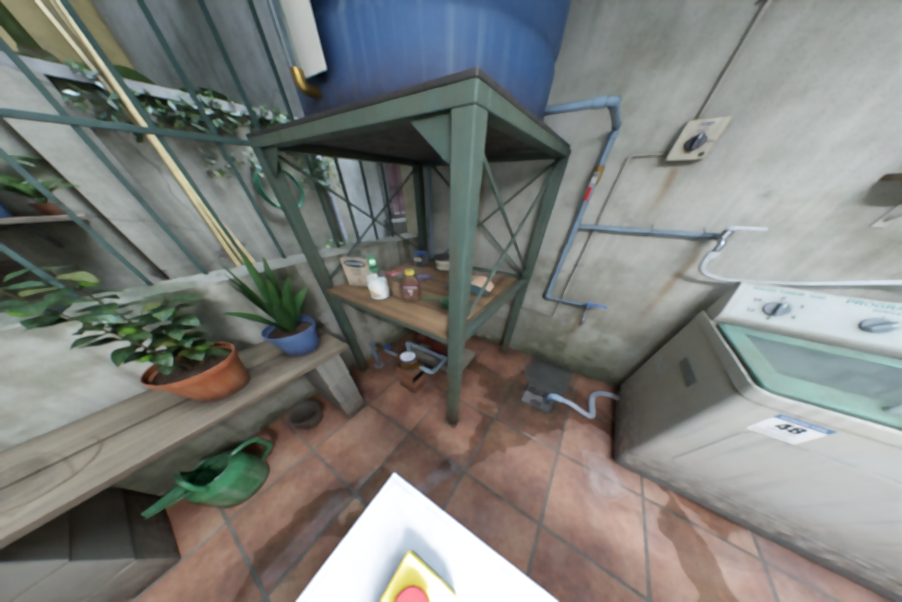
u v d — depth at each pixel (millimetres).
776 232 651
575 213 893
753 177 618
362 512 775
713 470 642
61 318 389
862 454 436
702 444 614
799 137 548
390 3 327
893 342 554
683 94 601
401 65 368
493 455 943
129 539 600
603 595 618
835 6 448
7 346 467
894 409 402
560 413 1120
